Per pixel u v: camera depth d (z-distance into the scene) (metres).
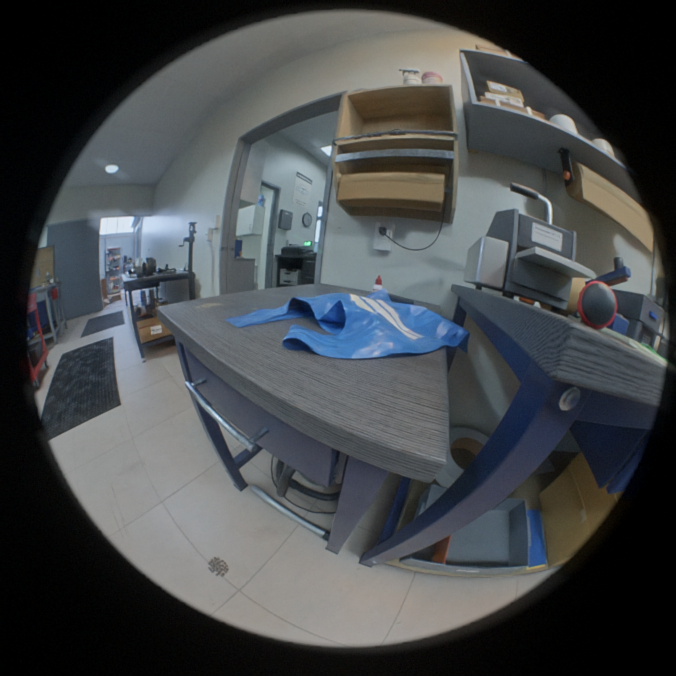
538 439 0.084
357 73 0.492
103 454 0.311
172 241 1.896
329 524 0.501
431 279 0.743
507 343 0.179
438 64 0.296
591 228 0.313
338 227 0.858
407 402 0.150
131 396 0.772
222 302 0.399
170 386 1.031
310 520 0.508
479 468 0.131
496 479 0.104
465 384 0.773
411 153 0.456
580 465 0.225
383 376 0.187
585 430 0.130
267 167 1.954
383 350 0.225
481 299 0.225
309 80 0.603
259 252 3.585
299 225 2.965
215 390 0.284
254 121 0.876
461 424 0.818
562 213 0.384
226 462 0.493
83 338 1.016
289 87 0.670
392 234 0.728
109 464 0.298
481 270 0.281
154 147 1.114
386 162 0.641
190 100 0.629
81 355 0.761
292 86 0.660
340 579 0.276
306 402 0.138
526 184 0.431
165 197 1.969
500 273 0.265
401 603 0.166
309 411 0.130
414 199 0.533
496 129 0.294
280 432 0.215
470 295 0.305
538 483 0.399
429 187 0.501
